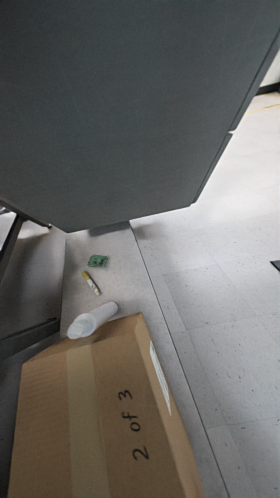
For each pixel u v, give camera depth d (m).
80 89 0.133
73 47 0.110
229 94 0.160
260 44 0.128
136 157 0.215
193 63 0.131
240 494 0.265
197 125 0.186
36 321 0.518
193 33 0.115
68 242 0.487
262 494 0.262
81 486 0.124
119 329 0.221
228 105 0.171
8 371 0.439
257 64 0.140
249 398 0.333
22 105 0.135
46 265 0.670
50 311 0.533
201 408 0.335
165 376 0.245
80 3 0.094
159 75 0.134
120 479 0.123
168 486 0.118
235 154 1.019
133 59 0.122
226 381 0.355
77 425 0.146
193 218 0.706
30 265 0.686
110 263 0.409
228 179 0.854
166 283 0.529
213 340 0.407
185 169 0.259
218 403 0.335
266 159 0.920
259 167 0.879
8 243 0.558
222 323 0.428
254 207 0.687
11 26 0.097
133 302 0.333
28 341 0.321
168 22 0.107
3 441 0.352
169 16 0.105
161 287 0.523
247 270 0.511
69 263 0.432
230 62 0.135
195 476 0.156
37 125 0.153
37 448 0.141
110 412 0.148
